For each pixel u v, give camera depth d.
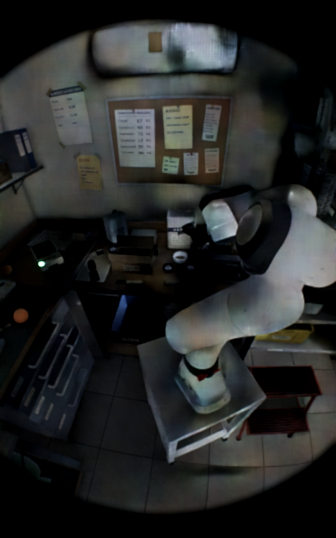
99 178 1.321
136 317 1.781
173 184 1.270
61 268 1.211
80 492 0.995
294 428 1.042
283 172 1.135
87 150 1.220
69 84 0.998
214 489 1.015
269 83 0.889
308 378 1.051
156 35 0.661
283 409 1.126
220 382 0.707
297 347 1.547
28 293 1.036
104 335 1.836
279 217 0.290
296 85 0.849
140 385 1.512
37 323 0.920
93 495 0.989
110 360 1.662
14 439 0.579
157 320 1.701
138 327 1.733
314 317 1.313
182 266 1.197
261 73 0.867
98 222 1.502
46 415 0.965
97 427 1.297
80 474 1.060
